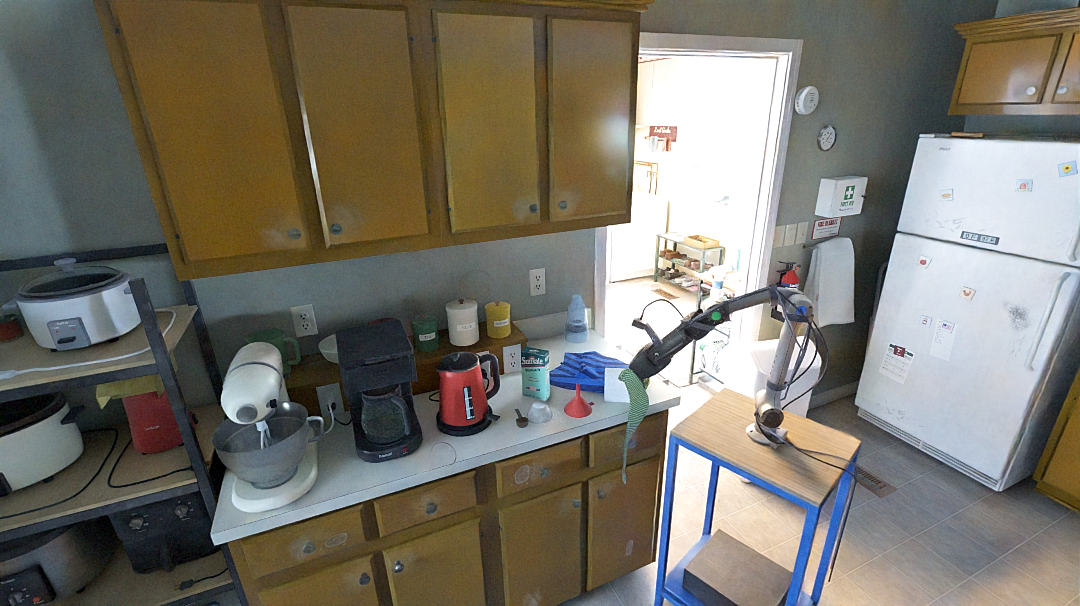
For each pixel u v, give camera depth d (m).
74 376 1.132
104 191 1.385
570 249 2.069
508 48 1.395
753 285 2.609
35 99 1.267
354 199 1.359
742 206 4.402
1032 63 2.126
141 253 1.438
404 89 1.320
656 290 5.321
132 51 1.075
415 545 1.449
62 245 1.386
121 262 1.455
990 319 2.266
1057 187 1.981
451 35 1.324
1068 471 2.232
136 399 1.355
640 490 1.784
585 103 1.542
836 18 2.243
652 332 1.489
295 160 1.288
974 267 2.290
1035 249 2.077
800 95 2.274
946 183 2.337
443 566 1.520
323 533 1.310
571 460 1.594
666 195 5.540
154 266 1.492
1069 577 1.995
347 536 1.344
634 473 1.740
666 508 1.711
